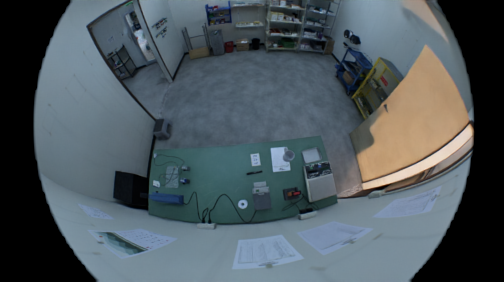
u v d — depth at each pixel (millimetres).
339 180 1737
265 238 482
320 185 914
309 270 173
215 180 1006
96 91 787
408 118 856
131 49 2679
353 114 2365
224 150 1136
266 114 2345
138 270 94
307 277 146
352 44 2512
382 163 1287
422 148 624
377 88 1872
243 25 2852
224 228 729
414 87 704
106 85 948
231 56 3291
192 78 2874
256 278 177
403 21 786
